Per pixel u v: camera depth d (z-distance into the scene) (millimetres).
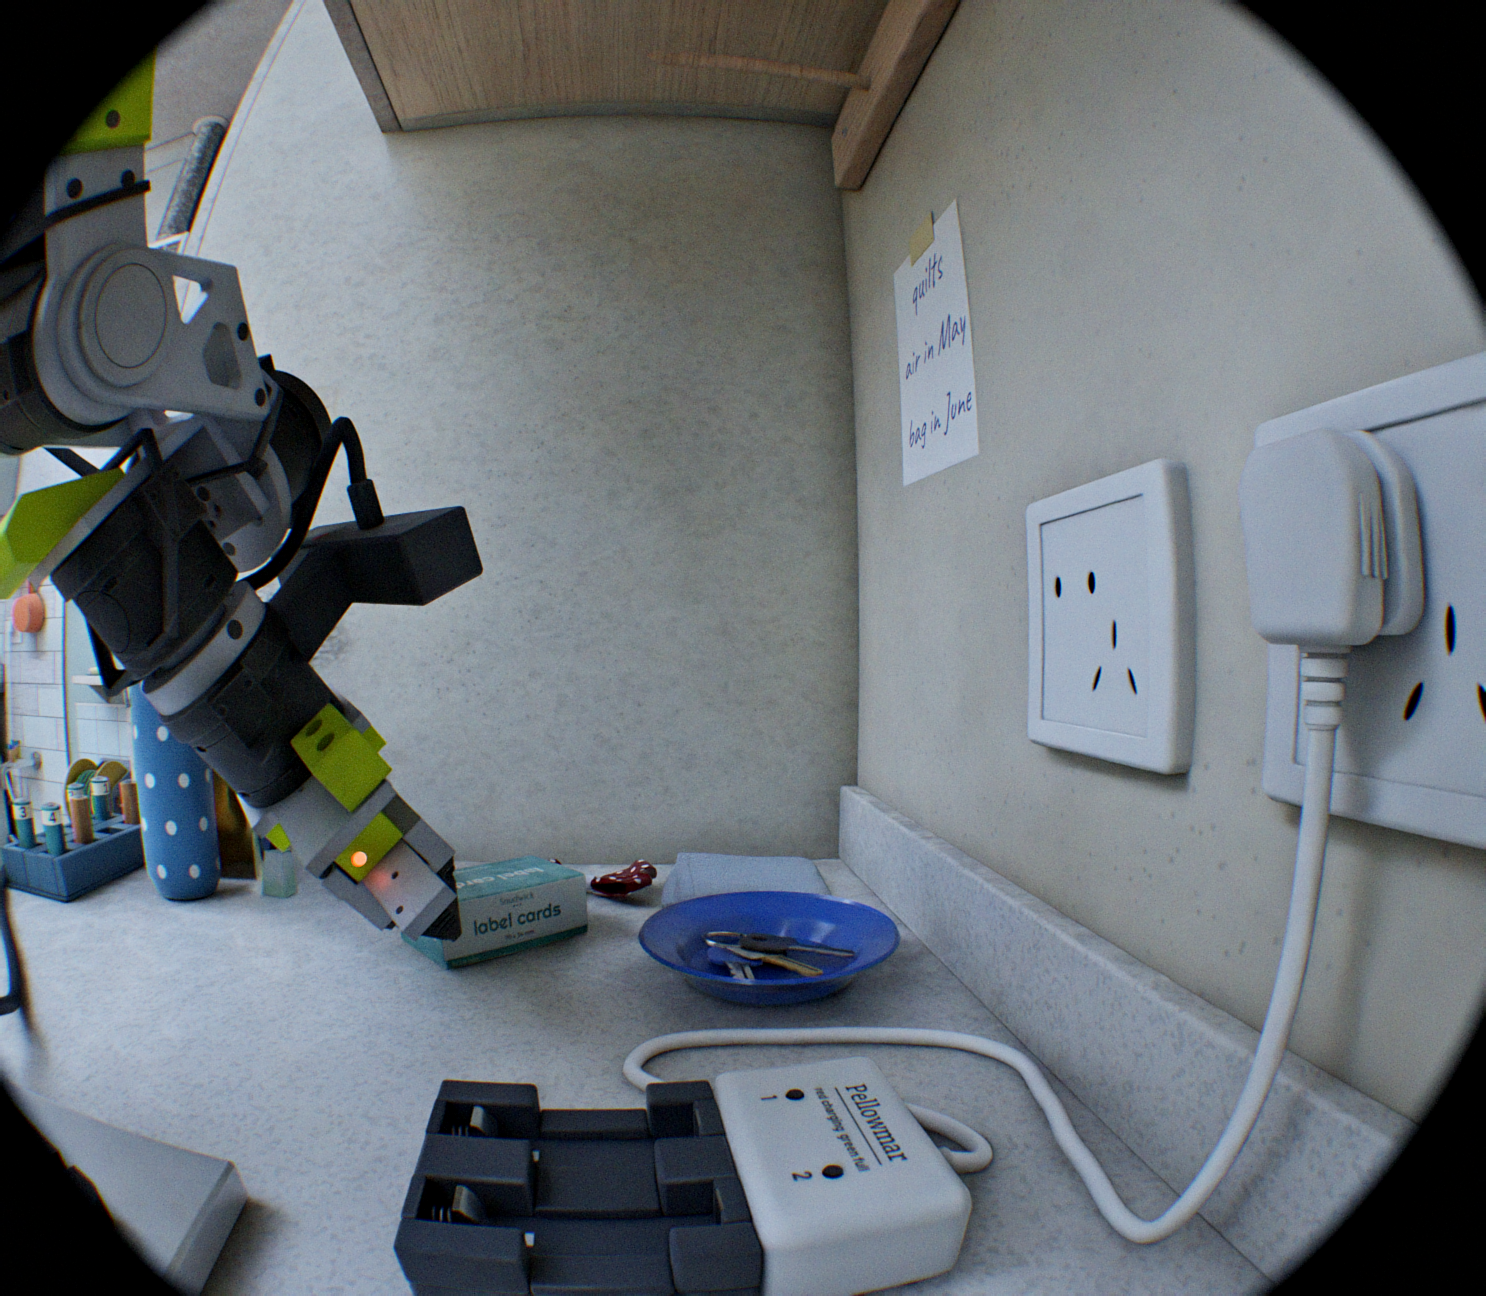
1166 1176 134
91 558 168
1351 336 103
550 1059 231
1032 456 261
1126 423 198
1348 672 99
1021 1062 208
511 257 474
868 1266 113
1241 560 152
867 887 434
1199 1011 146
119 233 132
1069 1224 129
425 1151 134
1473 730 75
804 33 377
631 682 488
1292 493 100
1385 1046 87
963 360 314
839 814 504
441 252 468
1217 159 128
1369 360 99
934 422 355
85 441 191
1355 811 104
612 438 485
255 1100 170
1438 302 75
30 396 123
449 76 398
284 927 320
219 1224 102
